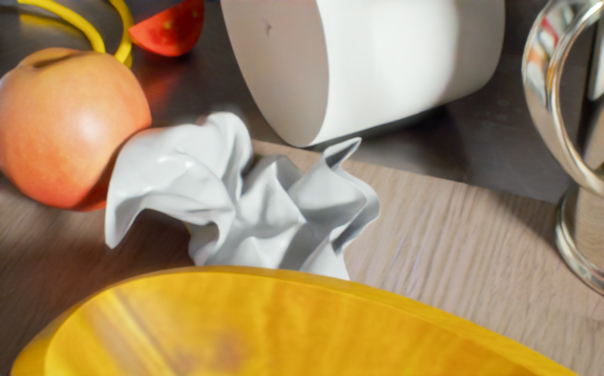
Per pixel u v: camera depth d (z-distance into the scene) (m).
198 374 0.400
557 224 0.509
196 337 0.403
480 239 0.509
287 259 0.486
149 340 0.400
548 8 0.392
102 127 0.485
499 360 0.365
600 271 0.477
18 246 0.512
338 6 0.490
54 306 0.479
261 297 0.399
